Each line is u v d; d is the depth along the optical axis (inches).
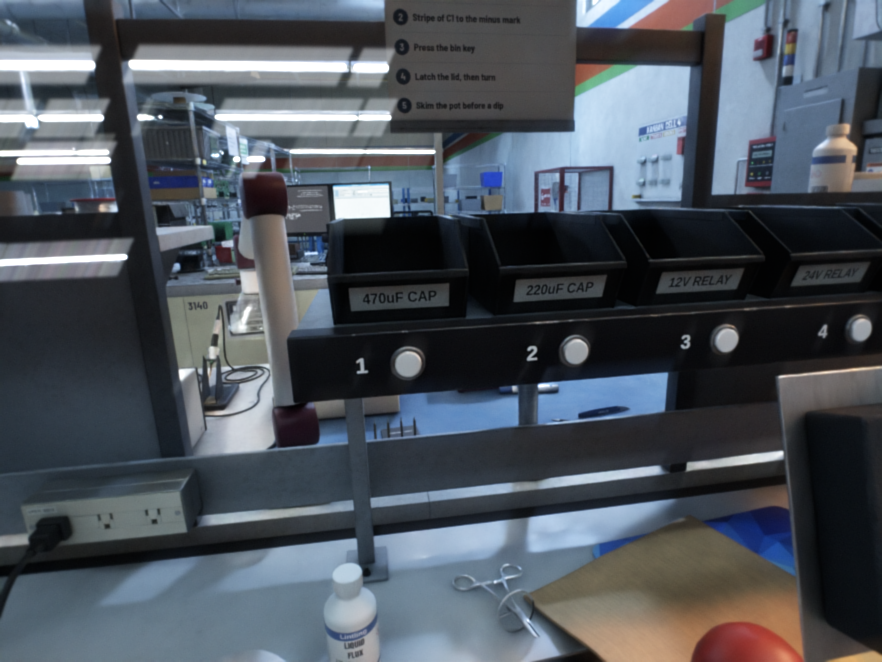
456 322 15.10
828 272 17.65
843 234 19.22
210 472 24.48
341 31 23.58
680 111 165.67
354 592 18.07
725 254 18.57
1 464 25.88
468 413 41.81
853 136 101.02
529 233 22.86
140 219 23.96
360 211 121.50
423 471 26.25
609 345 15.46
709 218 19.30
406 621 21.38
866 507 11.61
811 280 17.72
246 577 24.12
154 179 131.79
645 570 23.47
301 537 30.73
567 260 20.63
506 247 22.83
